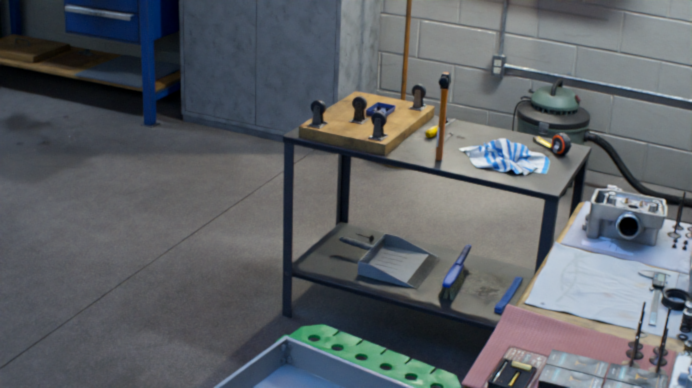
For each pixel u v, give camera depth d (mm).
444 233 3940
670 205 4313
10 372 2888
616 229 2169
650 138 4454
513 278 3240
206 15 4696
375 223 3996
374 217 4048
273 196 4194
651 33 4267
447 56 4750
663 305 1945
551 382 1599
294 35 4525
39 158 4471
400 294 3108
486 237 3924
